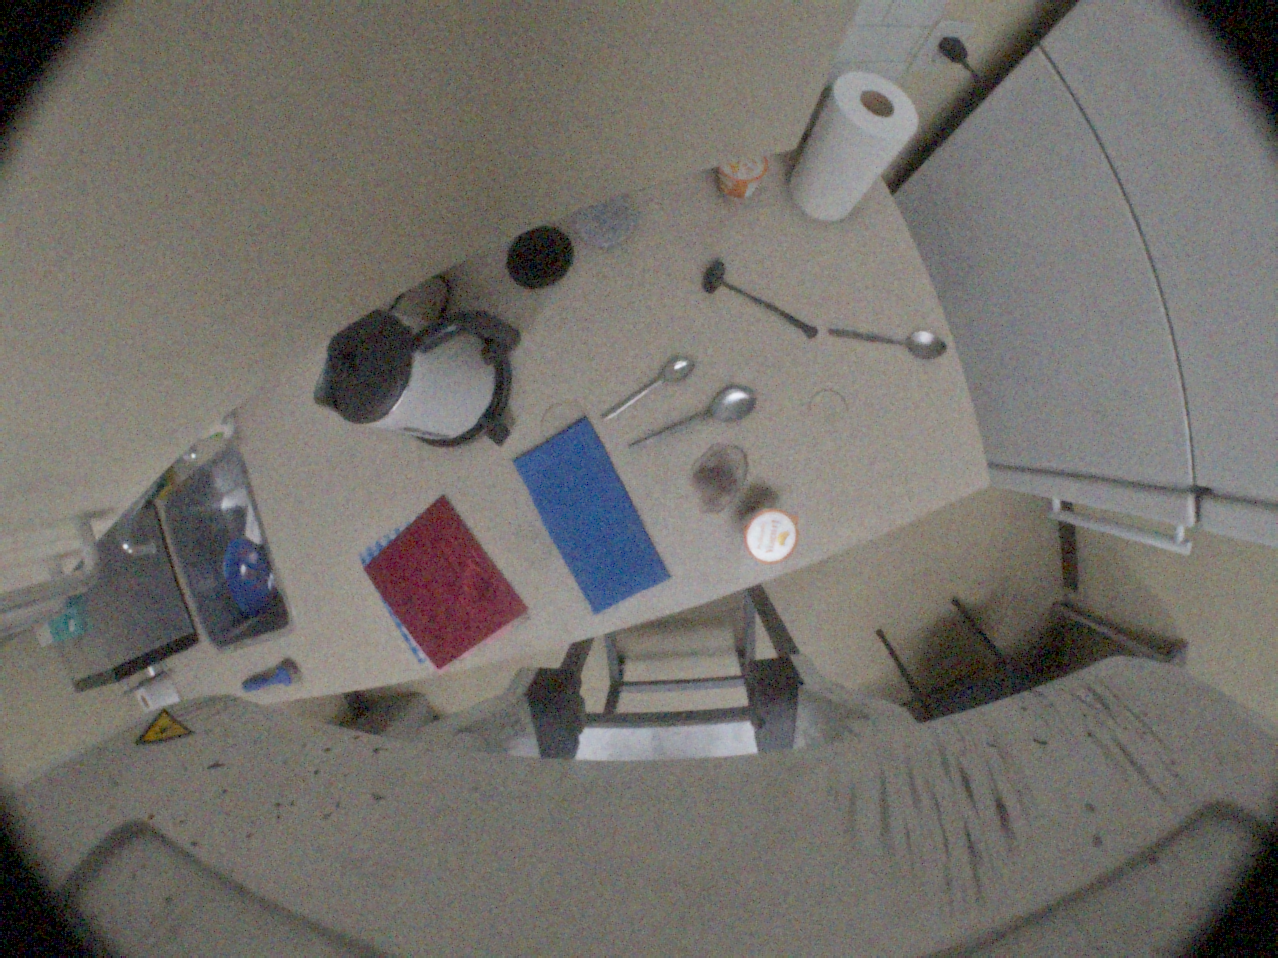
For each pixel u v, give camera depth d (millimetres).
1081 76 229
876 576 1516
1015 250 508
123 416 79
